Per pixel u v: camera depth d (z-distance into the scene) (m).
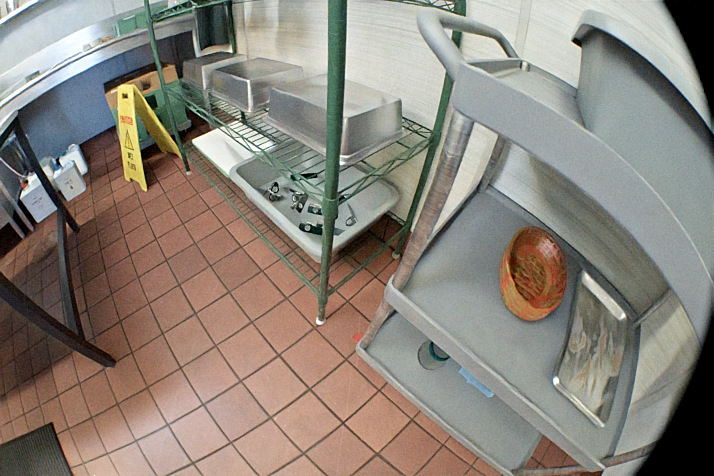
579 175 0.127
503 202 0.587
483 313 0.391
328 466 0.550
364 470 0.530
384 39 0.652
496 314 0.385
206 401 0.699
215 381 0.752
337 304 0.954
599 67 0.102
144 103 1.242
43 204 1.279
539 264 0.413
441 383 0.591
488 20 0.391
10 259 1.056
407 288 0.444
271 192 1.042
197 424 0.639
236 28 1.171
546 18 0.271
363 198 0.996
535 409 0.228
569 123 0.118
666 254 0.053
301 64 0.984
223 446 0.594
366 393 0.718
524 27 0.329
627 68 0.065
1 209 0.956
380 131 0.592
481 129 0.574
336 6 0.250
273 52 1.069
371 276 1.031
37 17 0.832
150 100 1.586
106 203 1.395
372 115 0.549
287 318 0.921
